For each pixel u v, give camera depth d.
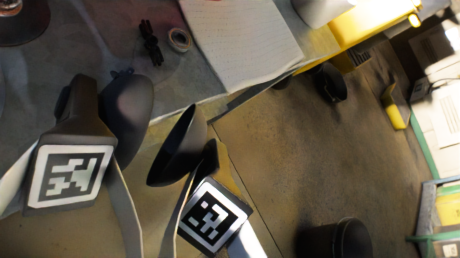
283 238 1.100
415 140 3.169
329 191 1.444
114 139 0.060
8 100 0.161
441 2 1.497
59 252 0.599
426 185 2.653
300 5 0.494
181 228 0.078
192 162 0.090
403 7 0.846
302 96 1.607
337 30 1.068
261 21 0.400
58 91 0.186
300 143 1.419
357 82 2.353
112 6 0.242
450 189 2.400
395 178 2.211
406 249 1.923
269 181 1.164
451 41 3.406
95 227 0.676
